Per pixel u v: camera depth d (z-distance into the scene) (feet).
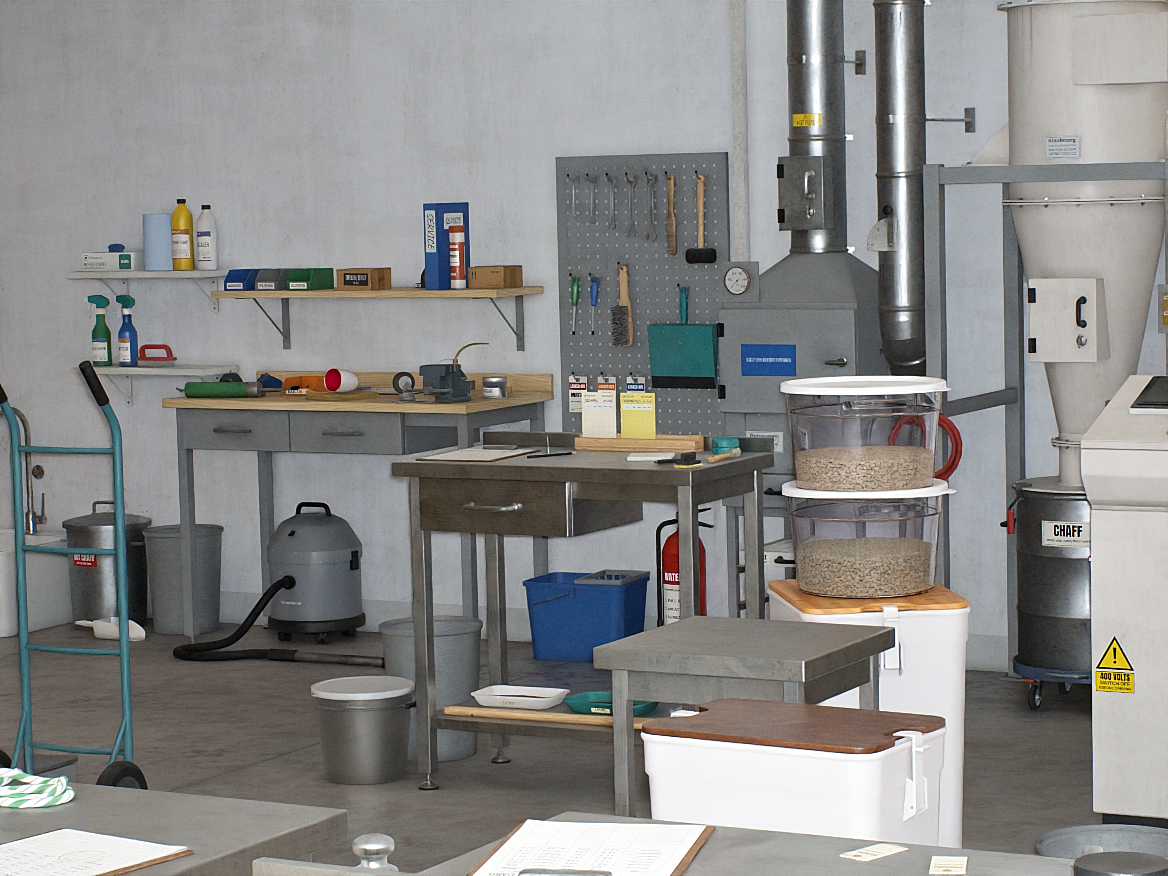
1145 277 28.579
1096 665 22.919
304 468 35.523
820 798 15.579
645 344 33.025
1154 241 28.546
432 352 34.489
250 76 35.393
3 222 37.444
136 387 36.648
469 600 32.393
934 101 31.162
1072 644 28.652
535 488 25.136
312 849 11.870
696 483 24.385
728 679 17.410
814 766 15.561
